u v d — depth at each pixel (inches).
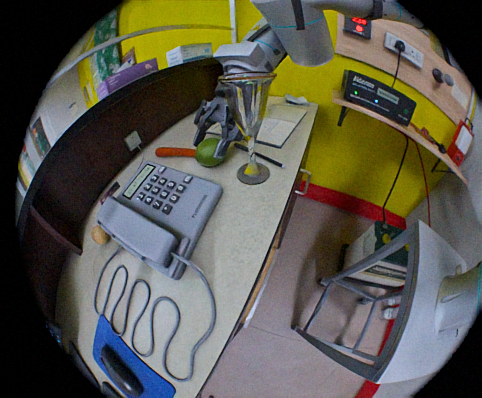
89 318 3.88
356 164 31.56
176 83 16.34
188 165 13.11
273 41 6.81
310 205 46.57
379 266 21.02
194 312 6.30
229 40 18.26
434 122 12.34
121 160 13.72
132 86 7.76
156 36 15.67
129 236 5.77
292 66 20.49
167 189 9.28
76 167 7.41
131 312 5.60
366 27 6.64
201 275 7.01
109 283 6.39
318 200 46.96
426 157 18.89
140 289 6.66
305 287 32.55
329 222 42.81
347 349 16.74
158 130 17.82
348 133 26.89
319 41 5.30
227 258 8.19
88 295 5.14
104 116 8.78
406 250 18.62
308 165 38.43
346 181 36.72
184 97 19.35
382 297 20.32
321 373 18.10
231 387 16.65
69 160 6.15
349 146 29.08
